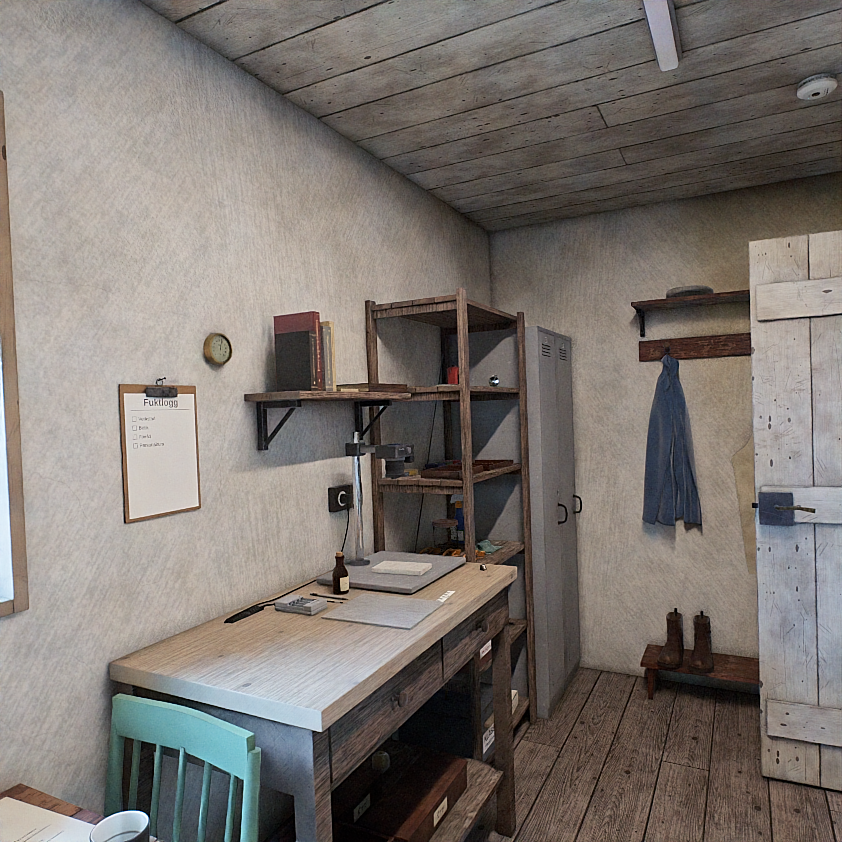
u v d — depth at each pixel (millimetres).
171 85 1583
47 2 1301
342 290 2244
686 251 3106
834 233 2197
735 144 2470
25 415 1243
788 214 2902
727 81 1980
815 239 2221
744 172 2777
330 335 1850
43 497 1271
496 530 2945
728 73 1931
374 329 2388
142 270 1494
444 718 2348
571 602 3257
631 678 3259
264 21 1595
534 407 2839
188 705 1310
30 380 1253
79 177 1356
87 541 1354
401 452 1994
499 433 2921
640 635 3273
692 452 3041
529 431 2854
